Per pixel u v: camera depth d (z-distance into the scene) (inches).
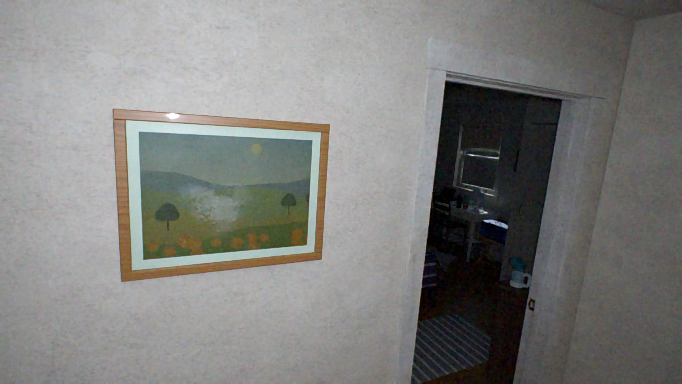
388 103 44.19
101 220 33.01
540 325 71.14
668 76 59.15
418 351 116.52
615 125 66.32
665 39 59.42
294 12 37.10
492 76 49.89
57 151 30.59
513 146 198.62
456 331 130.08
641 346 63.27
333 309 46.48
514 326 91.48
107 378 35.87
